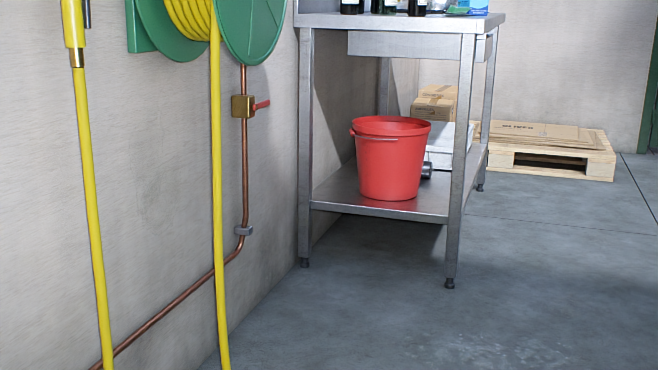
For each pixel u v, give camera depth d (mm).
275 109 2033
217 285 1339
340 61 2664
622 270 2378
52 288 1125
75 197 1159
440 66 4480
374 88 3292
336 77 2632
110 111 1231
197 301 1656
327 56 2489
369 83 3180
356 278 2262
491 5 4281
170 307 1491
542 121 4374
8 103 988
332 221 2794
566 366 1741
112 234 1277
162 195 1441
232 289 1858
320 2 2288
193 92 1527
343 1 2095
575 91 4264
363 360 1749
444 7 2535
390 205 2246
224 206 1751
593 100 4245
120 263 1313
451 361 1753
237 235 1853
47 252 1104
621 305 2101
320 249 2516
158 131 1399
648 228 2831
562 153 3600
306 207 2272
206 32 1305
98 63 1182
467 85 2001
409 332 1902
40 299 1099
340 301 2087
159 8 1289
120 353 1346
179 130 1483
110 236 1271
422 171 2571
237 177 1812
